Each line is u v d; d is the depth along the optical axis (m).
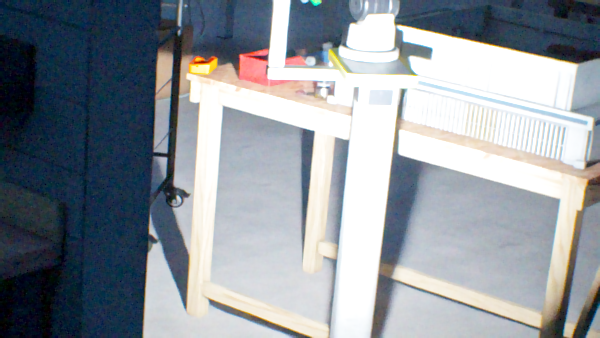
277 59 3.408
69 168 2.459
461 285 4.372
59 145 2.464
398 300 4.521
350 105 3.824
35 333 2.552
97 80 2.396
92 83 2.390
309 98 3.880
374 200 3.454
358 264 3.509
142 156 2.522
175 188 5.177
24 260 2.455
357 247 3.493
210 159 4.121
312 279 4.638
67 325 2.558
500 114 3.556
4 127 2.558
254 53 4.033
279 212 5.222
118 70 2.422
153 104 2.503
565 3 5.625
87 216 2.472
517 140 3.550
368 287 3.536
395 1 3.434
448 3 9.163
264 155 5.859
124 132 2.474
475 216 5.325
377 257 3.518
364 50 3.453
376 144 3.404
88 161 2.436
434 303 4.518
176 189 5.170
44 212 2.498
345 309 3.550
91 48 2.366
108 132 2.448
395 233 5.095
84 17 2.353
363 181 3.433
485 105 3.572
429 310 4.462
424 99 3.689
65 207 2.489
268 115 3.971
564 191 3.438
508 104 3.514
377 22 3.436
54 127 2.463
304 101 3.847
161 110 6.383
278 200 5.346
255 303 4.147
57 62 2.421
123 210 2.529
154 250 4.784
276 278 4.625
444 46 3.609
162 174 5.541
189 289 4.281
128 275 2.586
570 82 3.418
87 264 2.506
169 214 5.123
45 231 2.508
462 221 5.263
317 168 4.567
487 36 4.070
